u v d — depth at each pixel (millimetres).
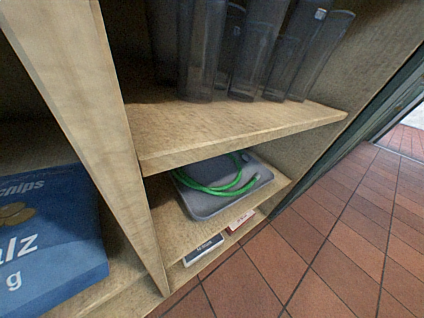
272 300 504
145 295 379
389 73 272
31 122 418
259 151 583
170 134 100
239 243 643
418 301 583
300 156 451
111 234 221
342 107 339
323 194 1026
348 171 1370
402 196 1187
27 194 195
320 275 596
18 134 366
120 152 51
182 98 179
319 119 225
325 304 522
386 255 724
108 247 206
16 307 133
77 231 180
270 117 180
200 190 367
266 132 142
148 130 99
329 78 345
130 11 417
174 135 99
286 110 231
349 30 299
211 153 109
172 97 175
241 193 381
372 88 294
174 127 109
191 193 354
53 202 193
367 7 273
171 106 147
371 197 1099
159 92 183
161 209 319
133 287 387
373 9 268
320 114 255
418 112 4233
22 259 146
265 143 548
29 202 187
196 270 442
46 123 427
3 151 313
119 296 369
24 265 144
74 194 214
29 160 306
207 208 328
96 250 176
